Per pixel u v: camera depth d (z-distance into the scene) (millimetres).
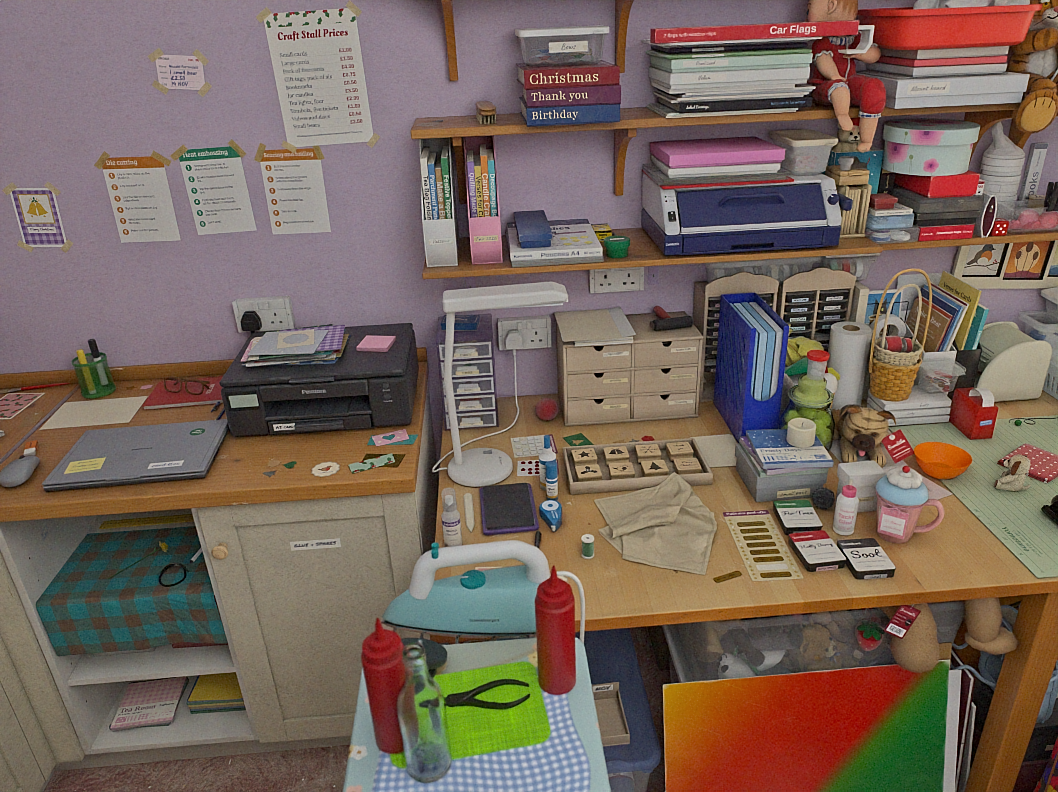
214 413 1961
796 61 1717
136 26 1803
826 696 1735
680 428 2072
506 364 2242
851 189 1890
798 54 1711
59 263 2023
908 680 1740
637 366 2045
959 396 2000
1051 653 1602
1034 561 1538
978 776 1809
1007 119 2047
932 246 1950
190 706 2071
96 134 1896
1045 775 1689
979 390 1939
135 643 1858
